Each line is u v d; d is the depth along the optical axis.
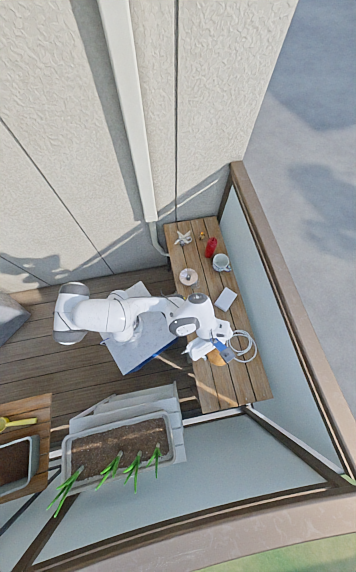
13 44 0.610
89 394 1.736
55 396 1.735
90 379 1.776
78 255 1.662
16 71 0.656
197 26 0.638
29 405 1.070
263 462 0.896
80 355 1.844
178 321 0.760
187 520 0.670
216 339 0.836
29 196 1.064
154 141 0.922
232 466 0.909
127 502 0.830
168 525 0.667
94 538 0.707
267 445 1.024
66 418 1.680
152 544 0.597
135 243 1.661
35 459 0.963
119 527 0.722
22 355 1.850
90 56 0.650
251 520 0.610
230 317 1.214
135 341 1.362
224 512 0.637
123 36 0.584
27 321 1.955
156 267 2.136
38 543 0.728
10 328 1.835
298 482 0.751
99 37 0.621
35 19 0.580
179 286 1.284
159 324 1.399
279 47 0.722
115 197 1.179
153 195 1.141
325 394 0.714
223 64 0.727
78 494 0.961
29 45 0.615
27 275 1.801
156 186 1.162
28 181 0.987
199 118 0.869
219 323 0.840
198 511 0.692
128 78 0.662
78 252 1.623
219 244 1.384
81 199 1.145
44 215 1.201
